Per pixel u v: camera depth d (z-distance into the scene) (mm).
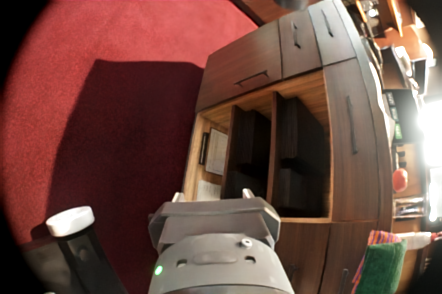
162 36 1062
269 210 178
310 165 755
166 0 1098
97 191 736
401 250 269
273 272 92
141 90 947
